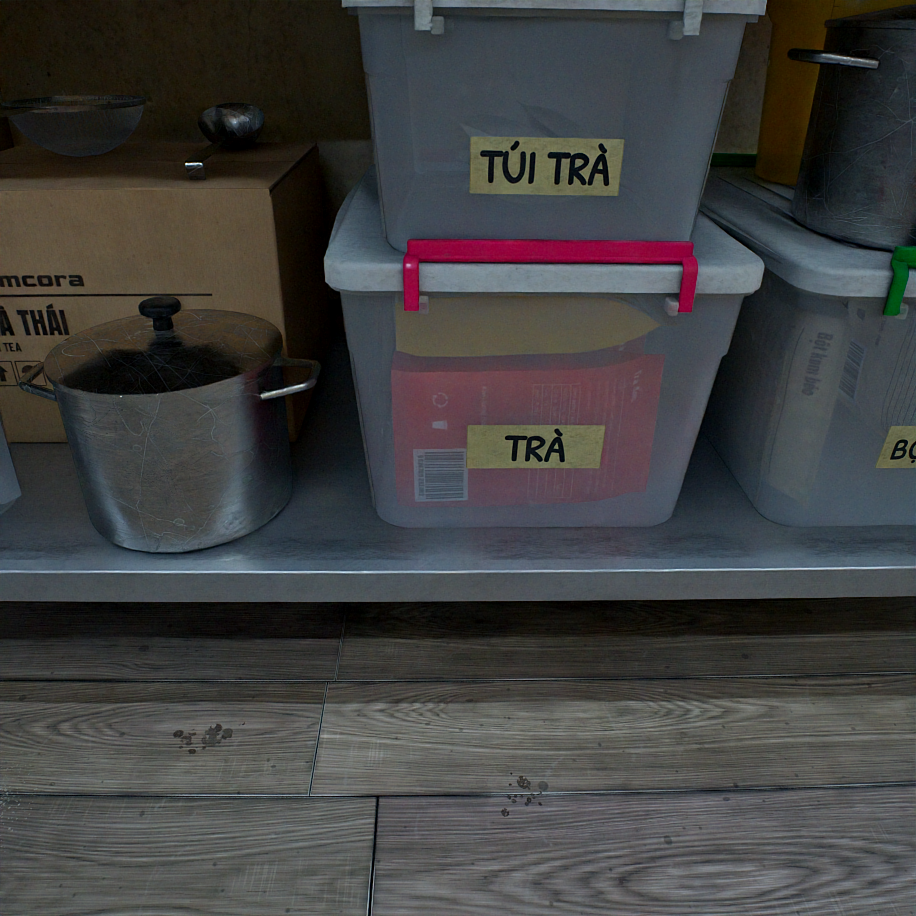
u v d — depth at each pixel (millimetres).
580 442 662
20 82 1009
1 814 631
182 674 776
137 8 970
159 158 880
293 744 703
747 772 680
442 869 598
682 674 785
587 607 875
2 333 784
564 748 703
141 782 663
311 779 672
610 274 569
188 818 633
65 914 559
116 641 816
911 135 576
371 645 818
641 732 719
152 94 1022
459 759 691
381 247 615
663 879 592
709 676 783
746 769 682
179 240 742
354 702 748
